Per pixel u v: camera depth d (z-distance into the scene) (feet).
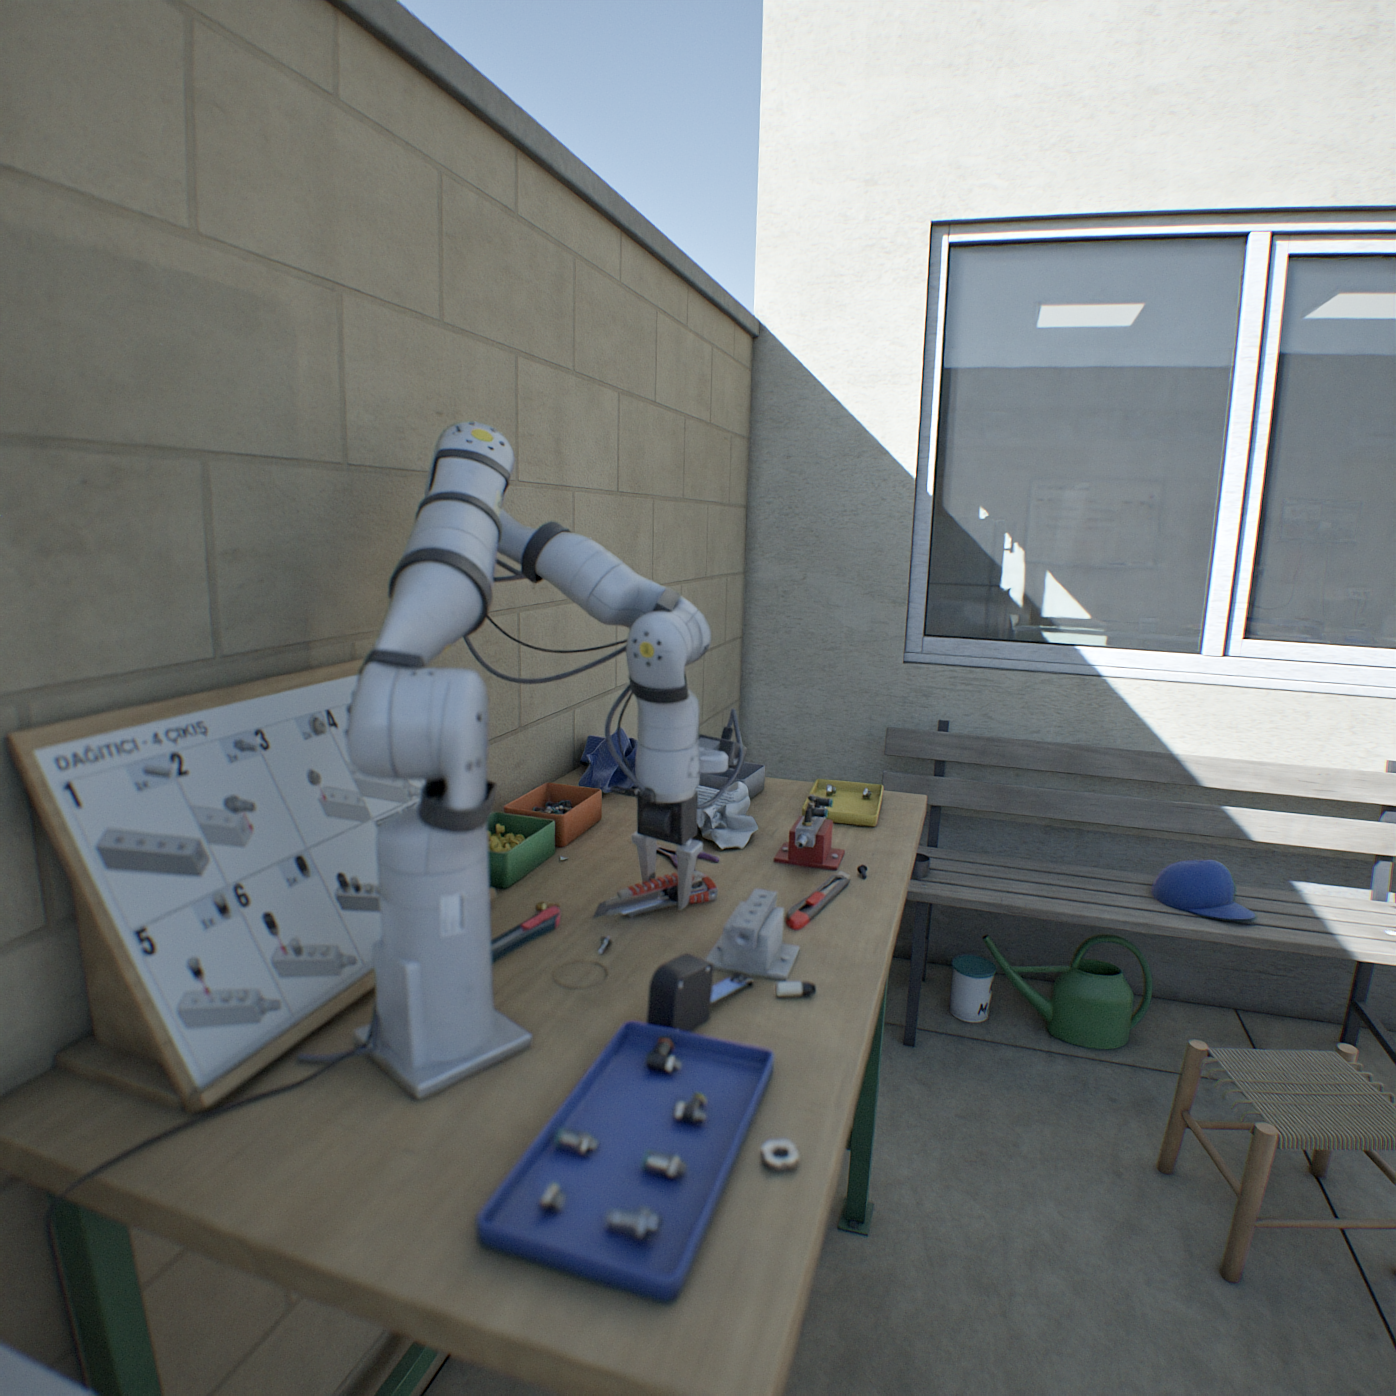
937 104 7.581
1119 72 7.092
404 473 3.636
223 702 2.767
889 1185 5.894
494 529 2.969
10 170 2.018
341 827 2.997
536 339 4.562
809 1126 2.240
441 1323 1.665
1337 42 6.554
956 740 8.233
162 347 2.494
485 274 4.054
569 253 4.811
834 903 3.609
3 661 2.144
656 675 3.065
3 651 2.142
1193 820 7.617
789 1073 2.463
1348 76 6.578
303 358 3.032
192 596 2.688
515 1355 1.618
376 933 2.946
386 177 3.333
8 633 2.151
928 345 8.082
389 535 3.582
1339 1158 6.100
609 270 5.314
